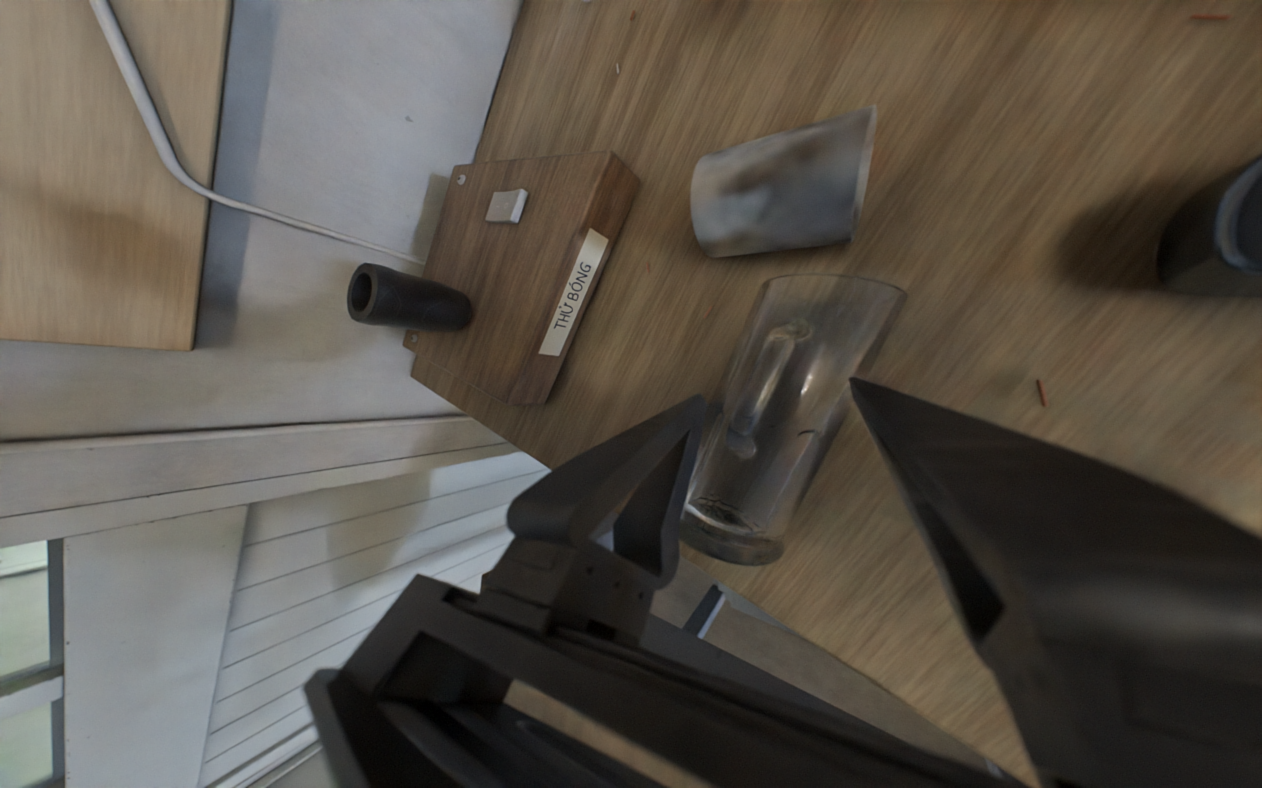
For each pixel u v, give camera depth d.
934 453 0.053
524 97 0.238
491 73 0.254
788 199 0.102
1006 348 0.103
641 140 0.181
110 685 0.373
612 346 0.188
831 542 0.127
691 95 0.165
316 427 0.283
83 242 0.161
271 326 0.237
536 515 0.070
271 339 0.241
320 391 0.280
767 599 0.139
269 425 0.266
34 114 0.138
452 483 0.613
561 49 0.218
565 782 0.053
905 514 0.115
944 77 0.113
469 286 0.216
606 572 0.071
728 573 0.148
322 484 0.320
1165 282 0.085
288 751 0.647
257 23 0.174
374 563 0.576
